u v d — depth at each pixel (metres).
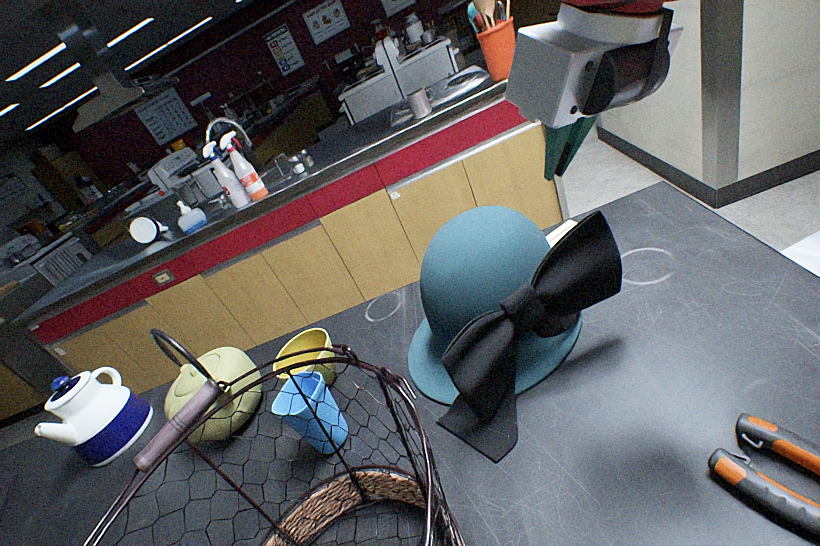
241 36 8.780
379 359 0.649
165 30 6.984
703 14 1.540
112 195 6.882
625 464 0.378
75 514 0.675
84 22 4.012
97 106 4.053
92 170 10.172
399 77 4.015
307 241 2.031
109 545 0.585
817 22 1.503
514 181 1.905
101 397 0.750
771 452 0.338
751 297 0.454
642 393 0.423
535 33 0.272
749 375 0.392
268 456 0.587
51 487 0.771
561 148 0.346
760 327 0.424
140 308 2.207
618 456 0.386
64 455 0.845
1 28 3.804
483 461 0.440
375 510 0.450
